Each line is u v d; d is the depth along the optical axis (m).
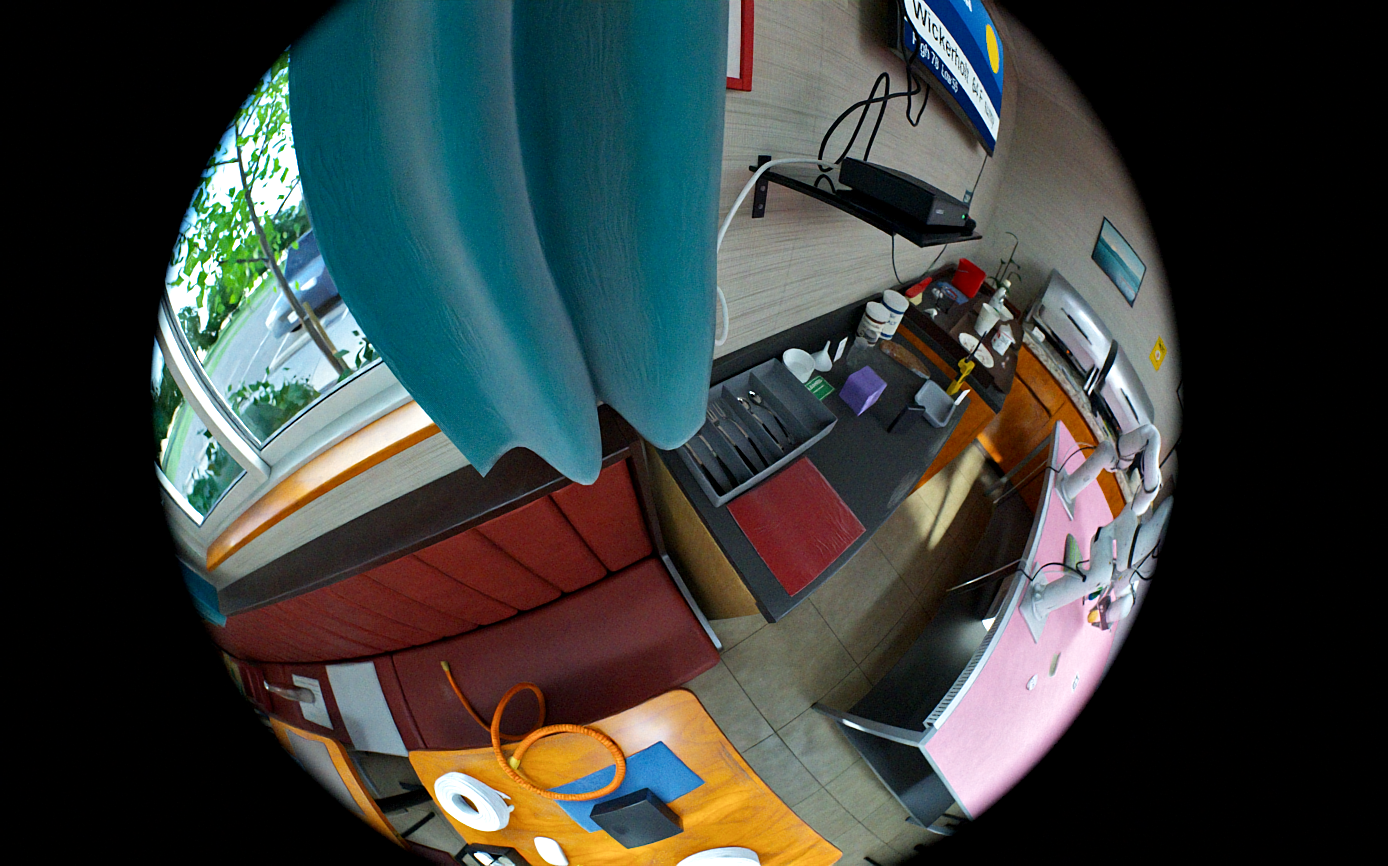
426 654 0.595
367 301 0.174
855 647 0.948
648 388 0.332
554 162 0.205
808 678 0.894
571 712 0.562
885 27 0.183
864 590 1.114
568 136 0.184
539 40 0.118
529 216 0.186
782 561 0.446
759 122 0.312
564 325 0.286
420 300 0.221
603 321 0.320
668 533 0.970
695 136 0.160
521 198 0.166
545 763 0.299
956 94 0.257
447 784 0.167
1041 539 0.448
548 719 0.537
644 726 0.380
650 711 0.402
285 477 0.261
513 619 0.735
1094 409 0.547
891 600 1.056
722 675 0.946
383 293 0.187
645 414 0.369
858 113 0.342
